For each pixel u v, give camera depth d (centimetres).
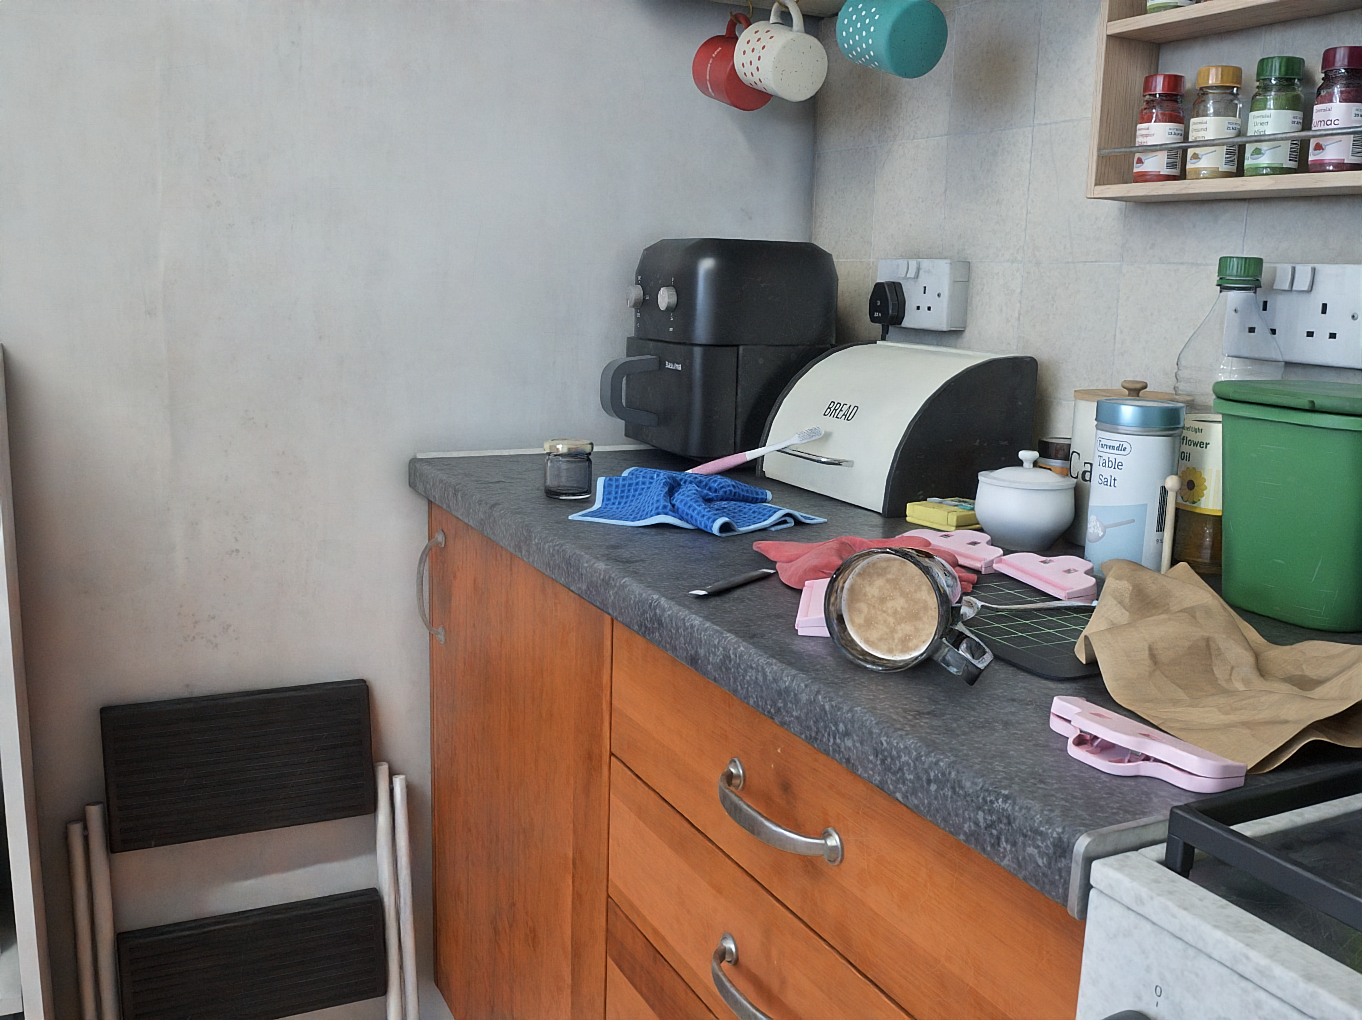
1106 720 66.7
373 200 155.7
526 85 161.5
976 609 89.8
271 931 158.6
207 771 154.6
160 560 152.2
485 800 149.8
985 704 74.5
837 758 74.8
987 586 102.4
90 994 150.6
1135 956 54.2
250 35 145.9
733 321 153.4
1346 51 100.7
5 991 128.4
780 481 153.4
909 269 156.5
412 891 175.0
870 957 77.3
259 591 158.2
